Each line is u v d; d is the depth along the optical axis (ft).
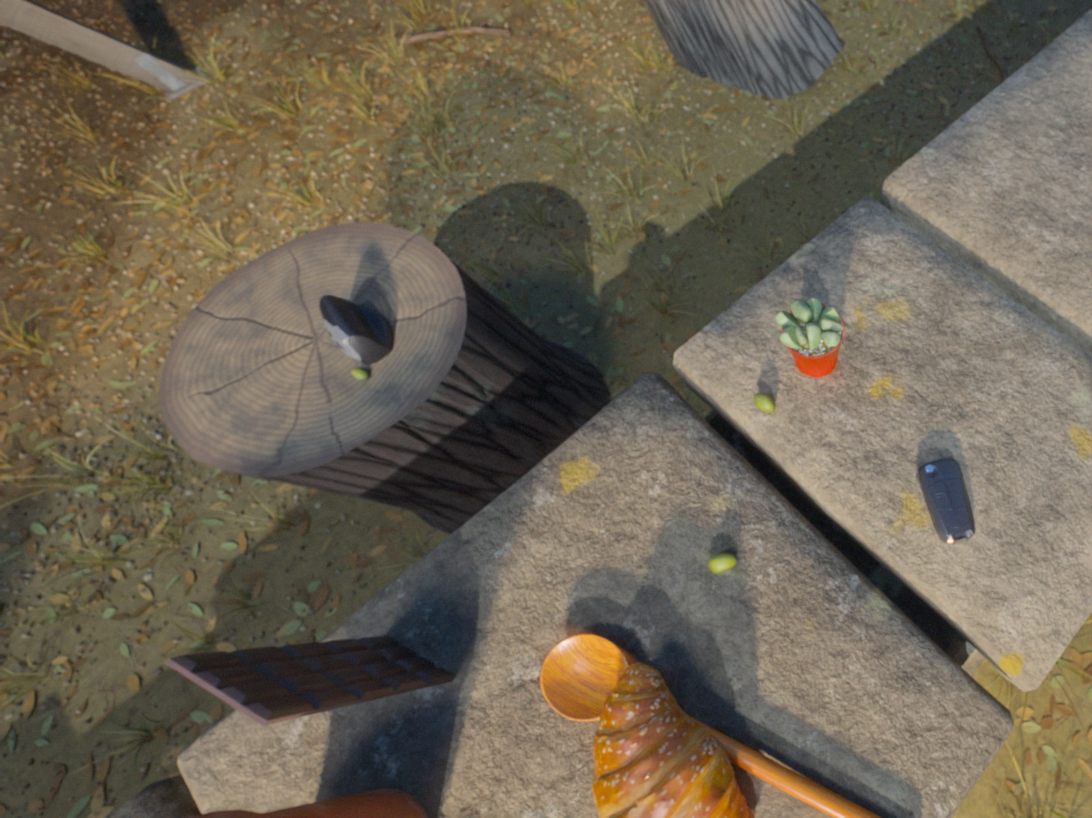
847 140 4.961
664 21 4.823
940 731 1.111
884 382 1.415
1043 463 1.335
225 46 5.332
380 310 2.498
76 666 3.230
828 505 1.310
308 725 1.101
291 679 0.864
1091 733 3.163
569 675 1.105
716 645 1.168
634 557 1.237
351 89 5.130
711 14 4.645
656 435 1.350
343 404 2.316
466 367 2.478
